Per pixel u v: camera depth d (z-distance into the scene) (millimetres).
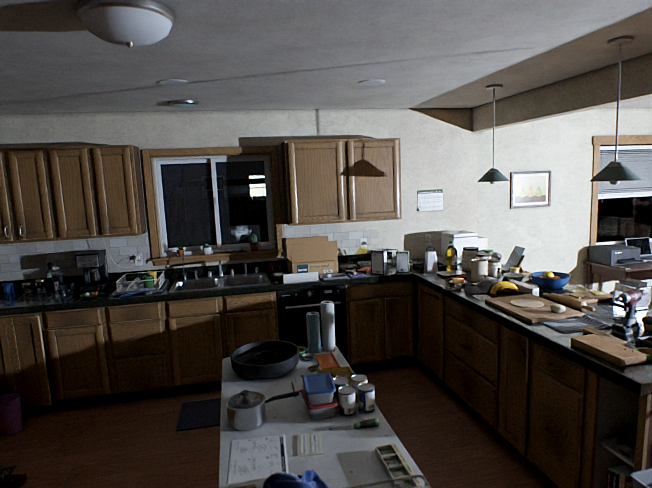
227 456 1748
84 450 3134
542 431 2476
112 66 2509
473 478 2684
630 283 2818
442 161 4703
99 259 3863
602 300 2964
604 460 2193
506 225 4957
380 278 4047
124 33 1689
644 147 5194
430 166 4683
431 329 3849
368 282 4029
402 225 4707
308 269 4132
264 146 4298
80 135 3974
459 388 3405
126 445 3180
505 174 4871
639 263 4941
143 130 4075
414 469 1624
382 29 2087
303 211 4153
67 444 3215
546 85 3578
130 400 3842
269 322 3907
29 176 3651
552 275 3376
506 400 2814
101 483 2772
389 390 3856
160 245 4298
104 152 3736
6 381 3488
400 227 4706
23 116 3861
